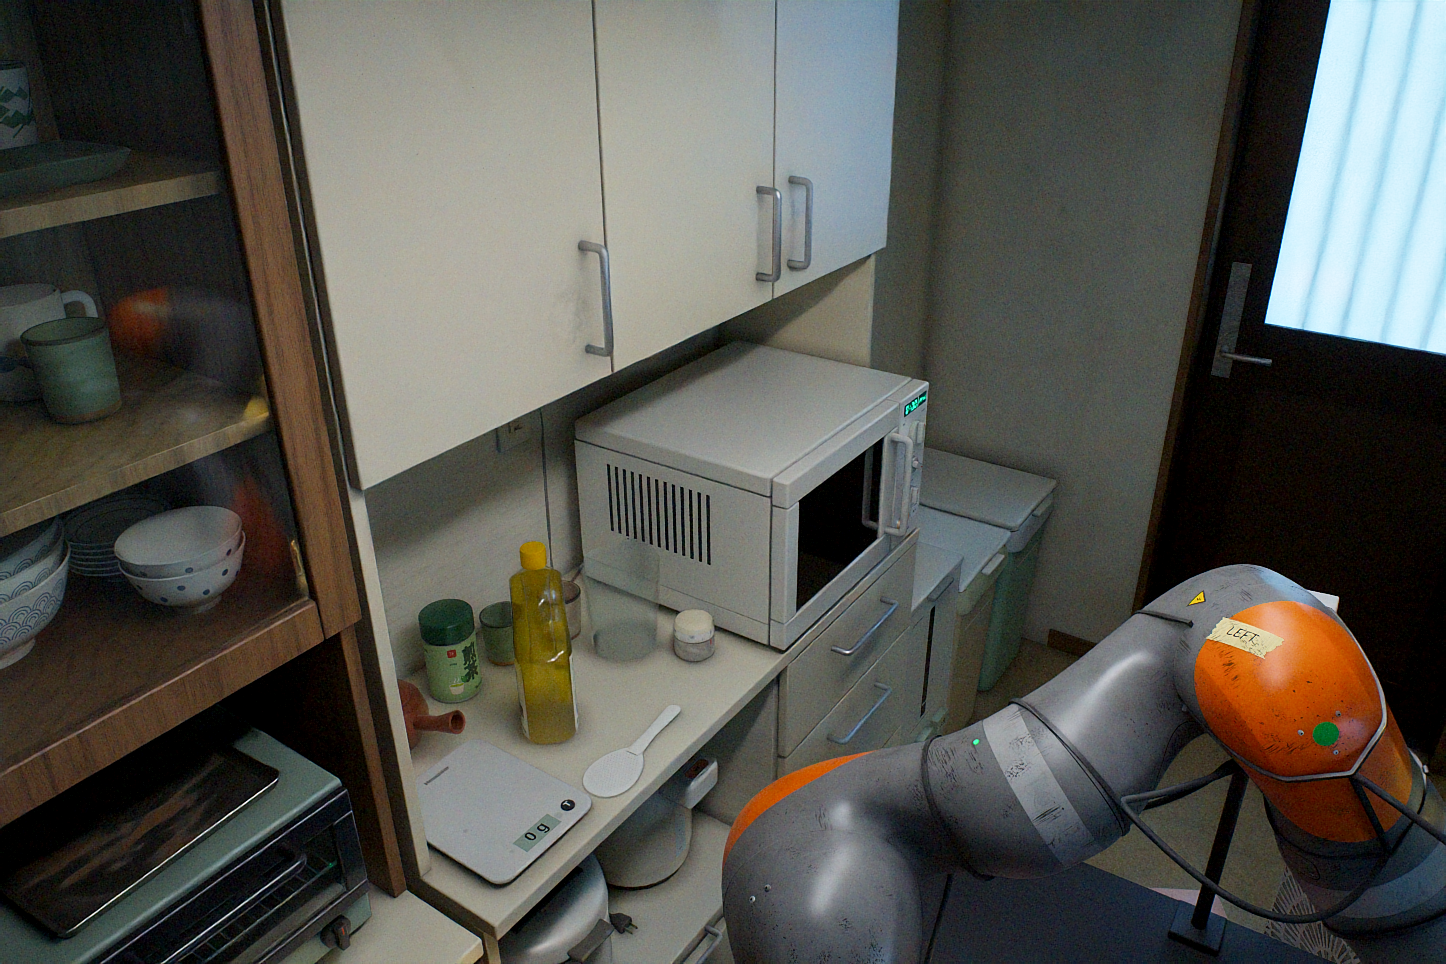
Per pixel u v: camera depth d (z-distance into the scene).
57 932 0.890
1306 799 0.770
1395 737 0.762
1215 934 1.309
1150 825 2.465
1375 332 2.435
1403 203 2.308
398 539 1.511
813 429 1.659
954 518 2.670
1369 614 2.670
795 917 0.843
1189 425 2.731
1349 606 2.691
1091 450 2.816
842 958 0.828
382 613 1.091
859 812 0.910
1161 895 1.382
